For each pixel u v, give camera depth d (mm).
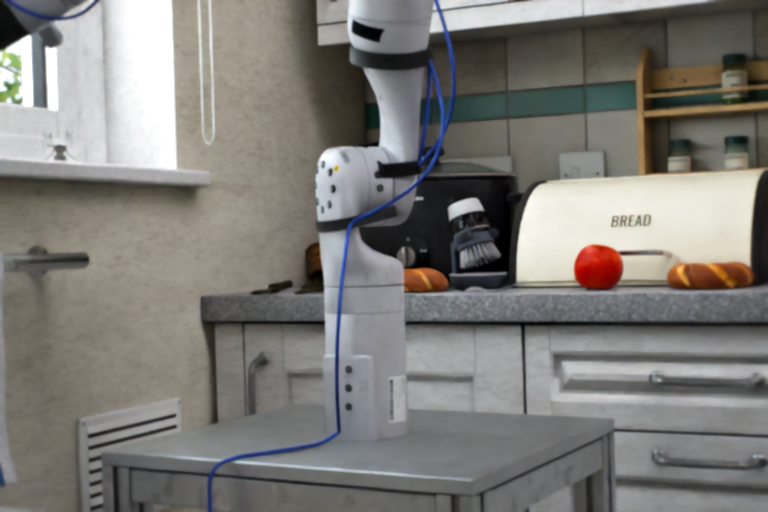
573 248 1813
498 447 1274
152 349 1786
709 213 1747
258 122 2066
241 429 1453
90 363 1661
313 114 2239
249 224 2033
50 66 1828
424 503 1135
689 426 1580
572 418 1461
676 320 1571
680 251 1740
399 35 1293
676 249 1744
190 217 1880
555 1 1924
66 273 1621
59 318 1606
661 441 1596
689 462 1537
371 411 1338
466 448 1274
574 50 2231
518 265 1845
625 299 1599
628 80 2189
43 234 1582
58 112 1826
